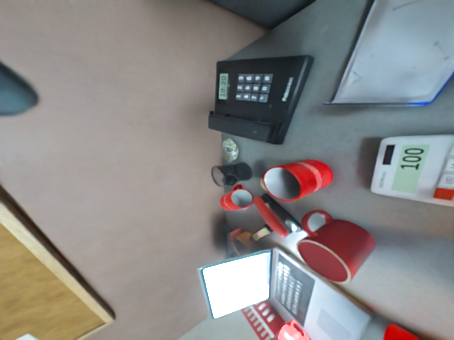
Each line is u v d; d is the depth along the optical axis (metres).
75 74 0.306
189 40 0.388
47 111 0.305
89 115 0.340
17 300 0.389
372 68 0.185
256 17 0.434
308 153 0.292
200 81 0.440
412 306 0.230
